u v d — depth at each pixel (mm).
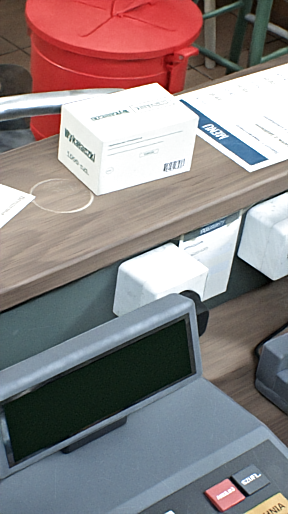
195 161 1195
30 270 1044
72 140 1138
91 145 1110
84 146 1122
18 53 3437
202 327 1165
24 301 1093
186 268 1156
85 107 1130
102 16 2746
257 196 1186
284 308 1337
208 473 918
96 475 904
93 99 1143
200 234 1206
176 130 1131
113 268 1152
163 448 931
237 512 902
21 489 888
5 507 874
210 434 946
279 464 938
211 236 1222
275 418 1206
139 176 1148
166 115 1132
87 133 1109
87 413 888
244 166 1195
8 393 835
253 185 1173
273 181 1187
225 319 1315
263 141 1233
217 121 1255
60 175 1157
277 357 1176
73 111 1123
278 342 1188
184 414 960
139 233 1099
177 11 2807
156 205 1133
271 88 1316
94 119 1116
